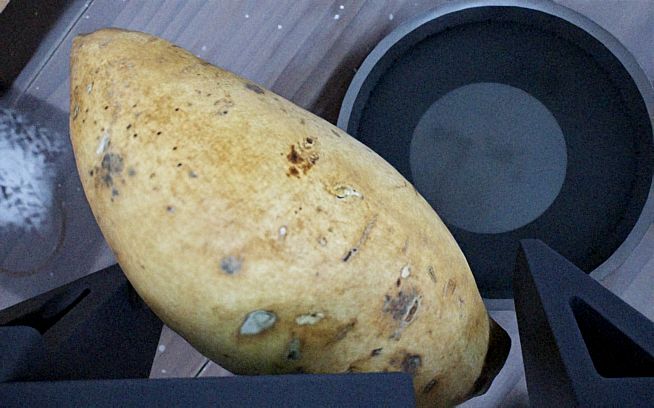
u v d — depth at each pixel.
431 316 0.104
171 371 0.269
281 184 0.094
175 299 0.094
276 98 0.109
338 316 0.097
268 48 0.279
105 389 0.074
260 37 0.281
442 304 0.106
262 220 0.091
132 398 0.073
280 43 0.278
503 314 0.240
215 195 0.090
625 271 0.232
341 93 0.268
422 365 0.106
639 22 0.244
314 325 0.097
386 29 0.268
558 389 0.102
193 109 0.095
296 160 0.099
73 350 0.093
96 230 0.287
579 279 0.113
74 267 0.287
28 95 0.306
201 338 0.097
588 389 0.094
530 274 0.116
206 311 0.093
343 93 0.268
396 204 0.107
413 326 0.103
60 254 0.289
